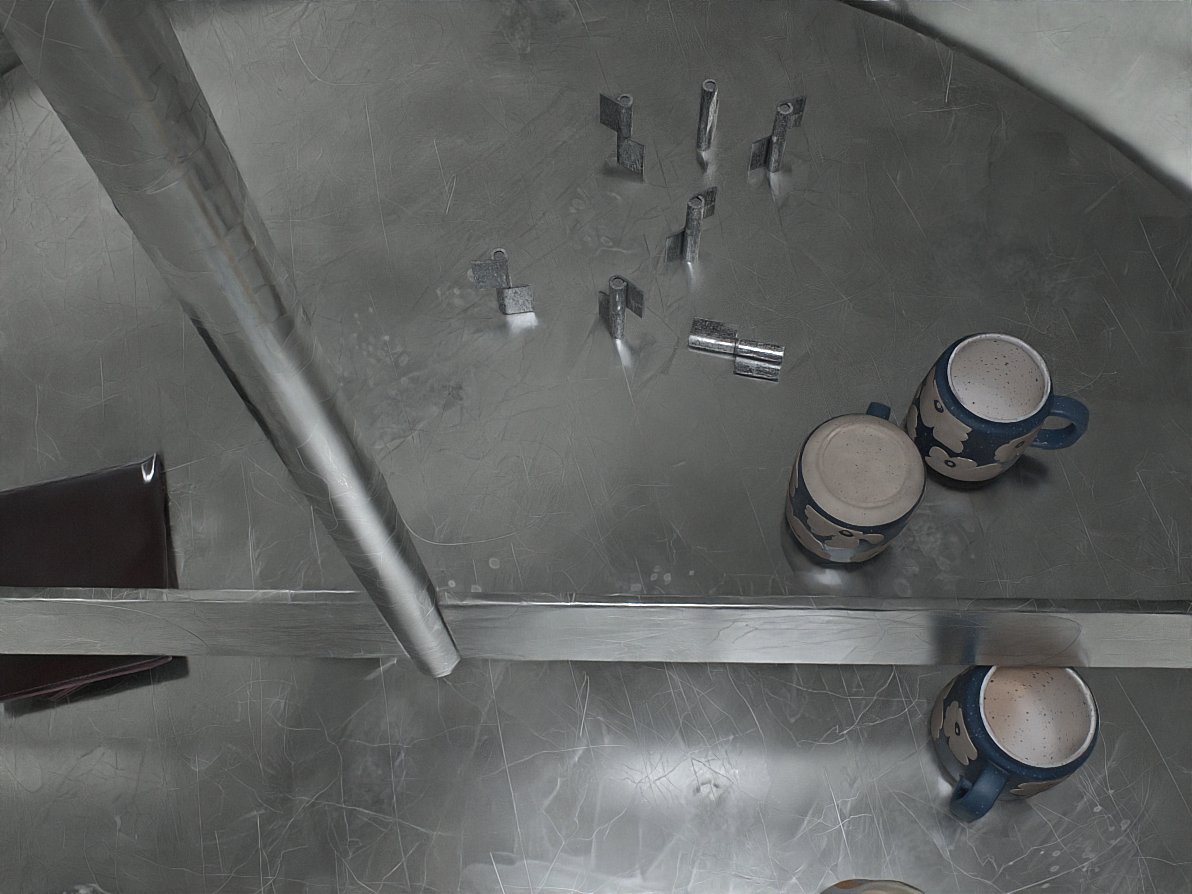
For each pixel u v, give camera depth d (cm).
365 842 84.4
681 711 88.0
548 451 97.0
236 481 96.1
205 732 87.7
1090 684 88.6
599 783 85.9
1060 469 95.8
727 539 93.6
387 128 111.0
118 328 102.2
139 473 95.7
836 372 99.7
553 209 106.9
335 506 45.4
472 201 107.4
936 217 106.2
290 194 107.9
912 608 61.3
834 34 114.3
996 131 110.1
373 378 100.0
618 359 100.5
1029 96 109.4
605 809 85.2
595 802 85.4
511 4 117.3
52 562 91.6
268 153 109.9
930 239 105.2
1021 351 90.0
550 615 63.1
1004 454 89.3
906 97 111.9
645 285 103.5
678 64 113.8
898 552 93.0
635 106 111.8
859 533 84.3
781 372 99.8
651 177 108.3
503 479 96.0
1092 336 100.9
